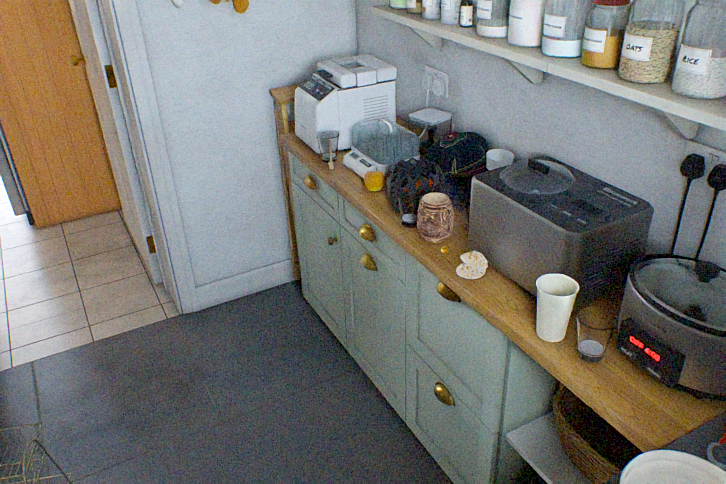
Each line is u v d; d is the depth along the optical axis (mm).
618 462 1645
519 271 1579
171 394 2592
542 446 1704
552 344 1417
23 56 3411
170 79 2558
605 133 1746
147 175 2721
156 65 2509
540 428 1758
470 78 2212
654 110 1588
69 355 2822
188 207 2837
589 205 1497
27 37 3382
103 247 3627
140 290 3243
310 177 2450
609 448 1687
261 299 3144
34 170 3685
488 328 1616
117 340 2902
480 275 1650
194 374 2690
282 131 2794
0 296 3235
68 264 3480
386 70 2334
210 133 2737
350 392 2570
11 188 3710
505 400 1676
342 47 2860
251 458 2299
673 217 1624
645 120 1620
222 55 2617
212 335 2912
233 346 2840
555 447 1700
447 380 1898
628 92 1311
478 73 2165
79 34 3216
